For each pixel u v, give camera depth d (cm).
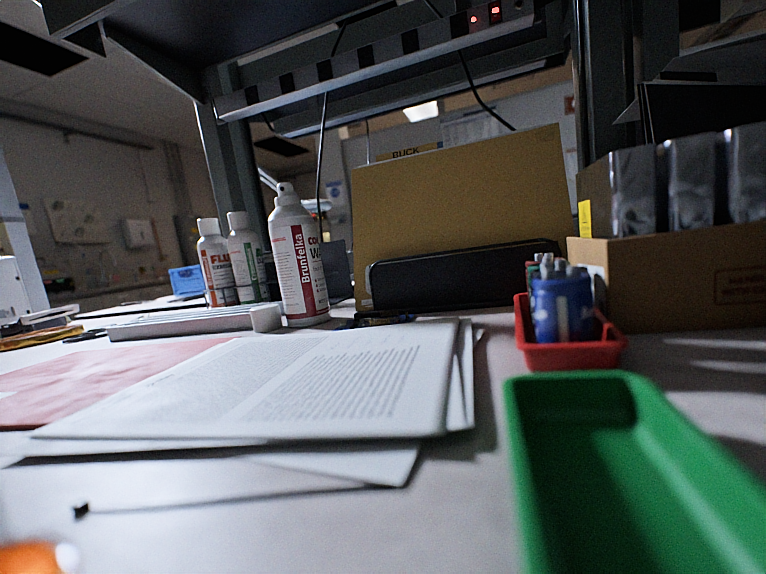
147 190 448.9
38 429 25.5
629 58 64.9
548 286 21.5
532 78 451.2
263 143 545.3
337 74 68.4
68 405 28.5
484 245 45.6
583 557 9.6
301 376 26.2
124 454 19.9
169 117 409.6
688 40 410.2
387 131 371.0
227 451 18.4
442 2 75.4
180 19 64.6
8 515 15.8
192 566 11.6
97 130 384.5
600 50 58.9
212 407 23.1
